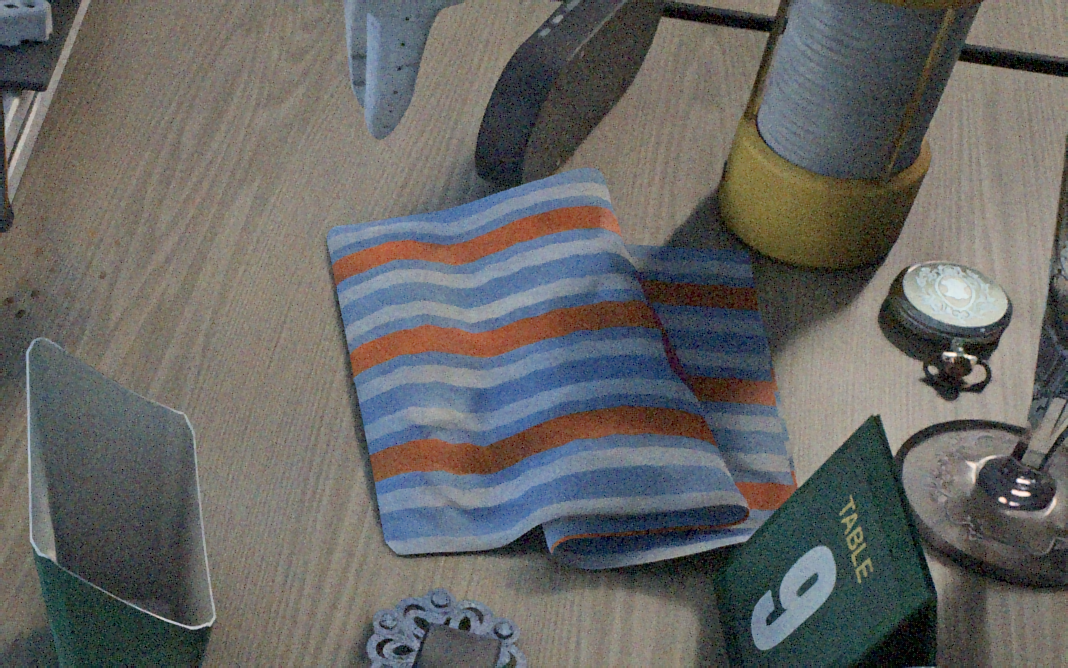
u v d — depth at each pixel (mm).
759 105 718
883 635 494
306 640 575
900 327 690
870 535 512
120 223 732
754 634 559
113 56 823
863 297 703
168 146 772
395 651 572
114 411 531
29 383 494
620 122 789
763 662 549
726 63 824
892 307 691
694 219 738
